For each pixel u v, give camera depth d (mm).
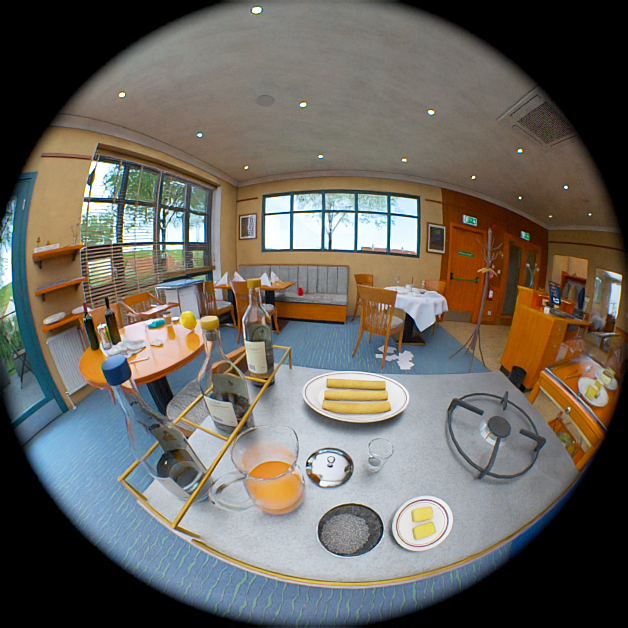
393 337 2694
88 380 402
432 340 2628
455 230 2995
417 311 2084
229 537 113
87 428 578
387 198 3104
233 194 3443
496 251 2750
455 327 3143
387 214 3194
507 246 2627
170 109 810
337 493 210
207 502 164
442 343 2500
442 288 2966
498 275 2873
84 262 970
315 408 387
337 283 3637
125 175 1196
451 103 705
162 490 152
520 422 225
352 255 3511
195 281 2078
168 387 980
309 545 118
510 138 653
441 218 2919
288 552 104
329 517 159
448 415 331
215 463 192
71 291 797
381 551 94
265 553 98
